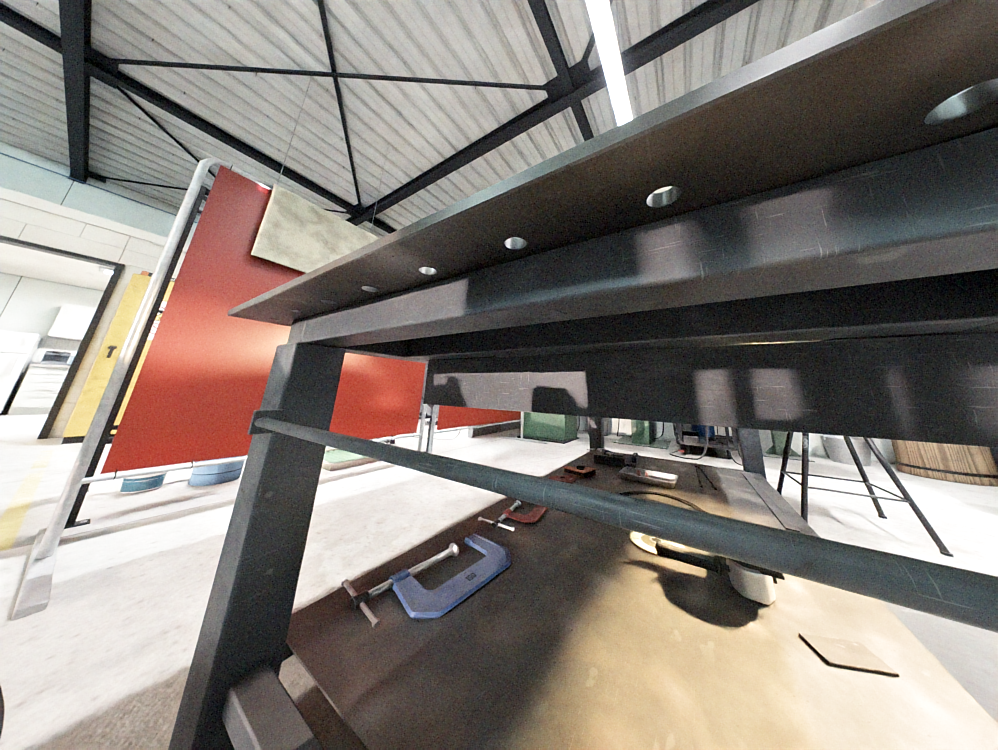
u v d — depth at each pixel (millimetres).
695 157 131
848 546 85
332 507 1192
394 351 589
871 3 2342
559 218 180
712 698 338
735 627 445
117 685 473
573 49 2719
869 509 1360
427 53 2814
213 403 1074
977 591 69
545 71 2933
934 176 117
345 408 1485
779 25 2498
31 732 407
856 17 88
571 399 450
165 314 995
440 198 4899
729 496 1039
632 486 1118
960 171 113
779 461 2362
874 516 1278
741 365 343
